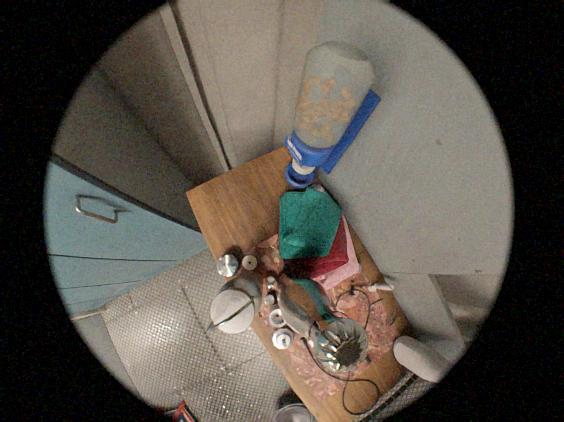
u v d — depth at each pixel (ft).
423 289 0.951
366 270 1.372
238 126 3.330
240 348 3.268
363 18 0.485
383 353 1.138
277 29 1.847
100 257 1.348
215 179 1.530
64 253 0.928
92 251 1.182
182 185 2.743
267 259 1.341
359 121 0.823
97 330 2.892
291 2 1.411
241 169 1.582
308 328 0.448
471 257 0.568
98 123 0.908
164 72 1.657
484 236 0.485
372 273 1.367
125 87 1.502
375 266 1.388
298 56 1.951
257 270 1.308
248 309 0.600
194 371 2.969
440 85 0.419
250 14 1.511
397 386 1.971
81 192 0.699
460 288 1.355
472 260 0.566
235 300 0.607
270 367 3.170
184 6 1.110
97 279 1.692
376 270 1.377
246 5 1.386
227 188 1.511
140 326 3.150
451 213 0.609
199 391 2.804
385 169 0.872
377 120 0.757
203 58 1.780
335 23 0.601
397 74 0.536
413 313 1.140
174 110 2.228
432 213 0.708
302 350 1.131
